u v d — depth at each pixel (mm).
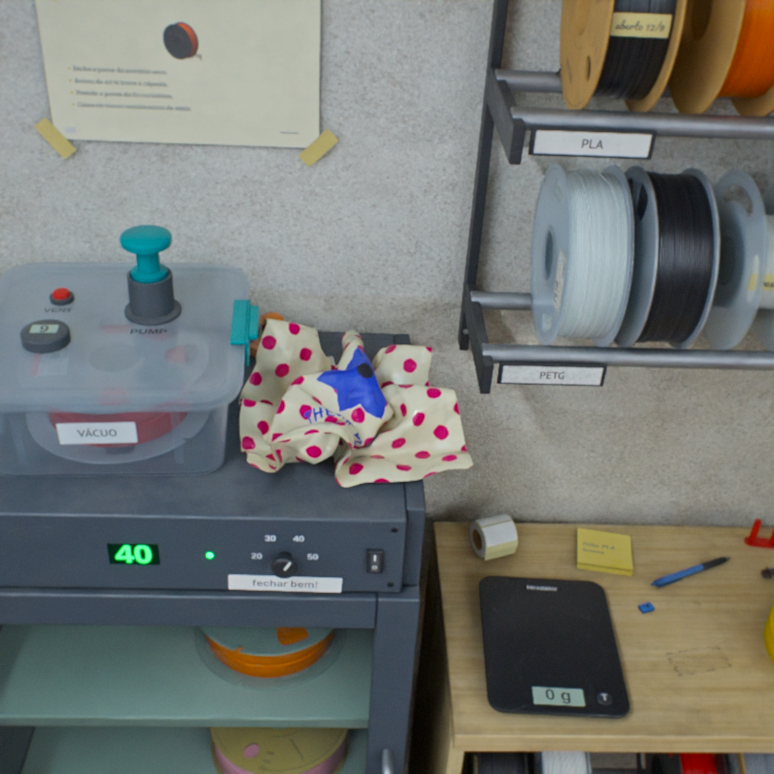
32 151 1132
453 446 1044
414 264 1229
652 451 1409
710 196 1010
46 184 1156
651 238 1003
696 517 1484
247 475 1004
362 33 1068
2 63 1075
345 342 1113
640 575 1363
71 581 992
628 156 940
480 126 1120
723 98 1041
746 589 1351
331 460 1031
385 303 1259
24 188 1158
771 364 1087
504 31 1038
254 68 1077
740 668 1235
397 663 1067
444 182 1168
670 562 1388
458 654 1231
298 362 1105
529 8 1058
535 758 1373
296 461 1008
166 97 1092
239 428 1069
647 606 1313
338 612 1020
